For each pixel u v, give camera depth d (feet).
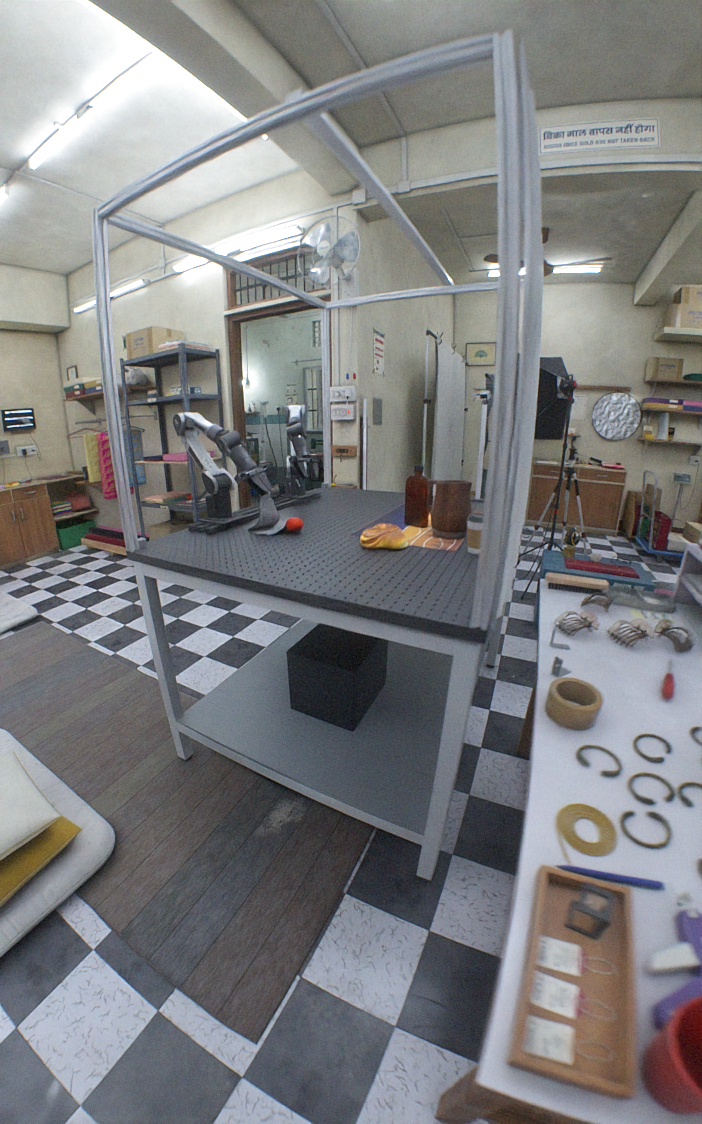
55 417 13.257
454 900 3.077
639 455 13.869
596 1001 0.861
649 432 13.115
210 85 3.901
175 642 7.507
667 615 3.314
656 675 2.495
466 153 5.691
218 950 2.673
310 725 4.372
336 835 3.776
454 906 3.024
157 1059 1.878
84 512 13.688
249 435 22.182
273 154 6.584
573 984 0.924
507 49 1.234
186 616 8.549
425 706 4.635
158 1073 1.793
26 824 2.763
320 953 2.694
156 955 2.581
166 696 4.350
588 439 14.632
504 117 1.378
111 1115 1.497
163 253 9.374
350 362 8.112
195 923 2.875
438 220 9.407
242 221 8.128
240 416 10.223
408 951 2.686
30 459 12.715
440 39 3.736
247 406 21.818
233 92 4.081
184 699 5.873
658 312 11.969
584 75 3.950
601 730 2.065
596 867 1.323
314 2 3.207
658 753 1.841
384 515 5.001
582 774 1.789
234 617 8.512
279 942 2.764
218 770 4.591
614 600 3.586
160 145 5.919
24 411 12.001
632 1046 0.694
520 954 1.065
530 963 0.978
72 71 3.772
